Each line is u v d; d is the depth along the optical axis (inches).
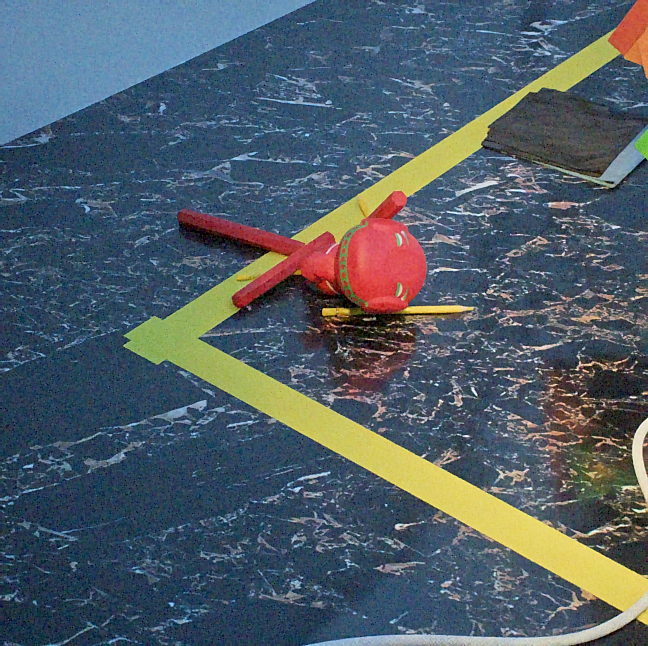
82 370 40.91
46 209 47.73
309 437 39.22
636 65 60.08
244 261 46.07
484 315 44.58
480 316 44.52
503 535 36.65
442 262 46.87
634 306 45.57
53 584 34.25
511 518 37.18
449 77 58.03
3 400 39.60
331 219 48.53
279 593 34.49
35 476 37.22
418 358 42.51
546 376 42.25
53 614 33.50
